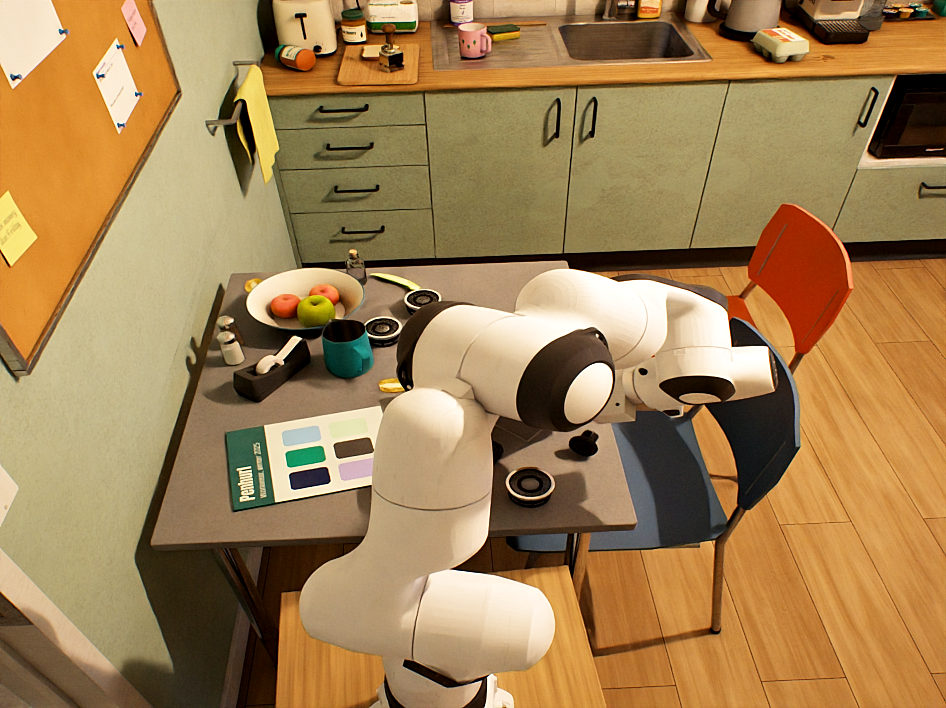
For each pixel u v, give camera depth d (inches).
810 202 108.69
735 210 109.21
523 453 56.00
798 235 75.66
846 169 104.83
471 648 31.33
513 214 108.18
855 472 88.85
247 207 87.00
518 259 118.20
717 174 104.59
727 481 88.25
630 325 32.64
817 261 72.92
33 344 39.60
